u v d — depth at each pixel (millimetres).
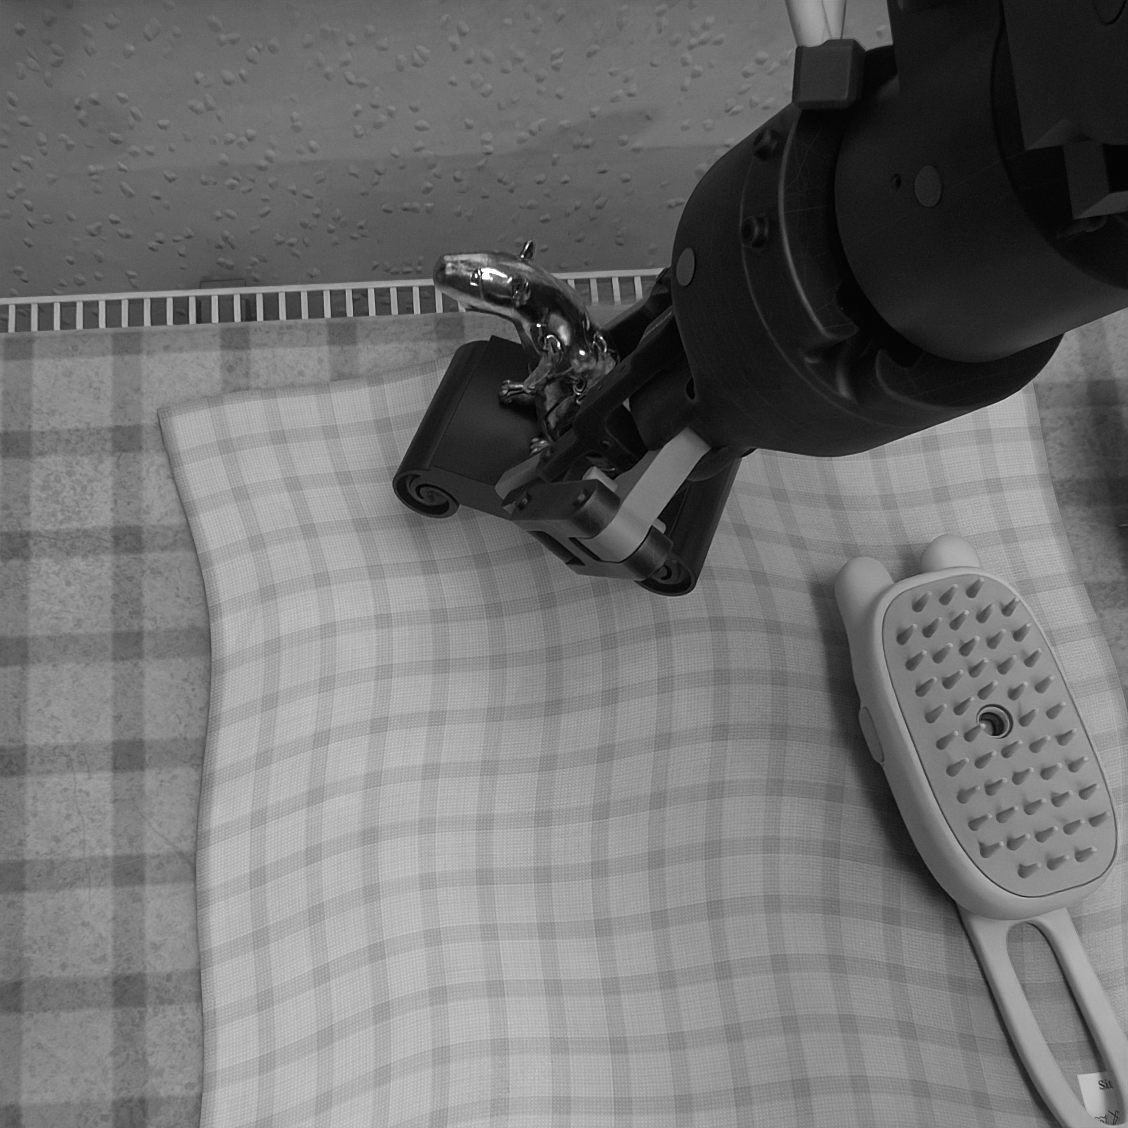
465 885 522
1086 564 561
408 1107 501
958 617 497
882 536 561
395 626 549
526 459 437
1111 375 583
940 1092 504
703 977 514
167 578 555
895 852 527
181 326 588
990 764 491
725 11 626
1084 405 579
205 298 738
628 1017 510
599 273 742
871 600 517
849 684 545
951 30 260
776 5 624
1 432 571
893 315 289
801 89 284
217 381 578
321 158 699
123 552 558
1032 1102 503
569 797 532
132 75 641
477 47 637
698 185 332
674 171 723
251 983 511
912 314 286
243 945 515
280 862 523
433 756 535
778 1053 507
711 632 550
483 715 540
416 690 542
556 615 551
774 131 298
